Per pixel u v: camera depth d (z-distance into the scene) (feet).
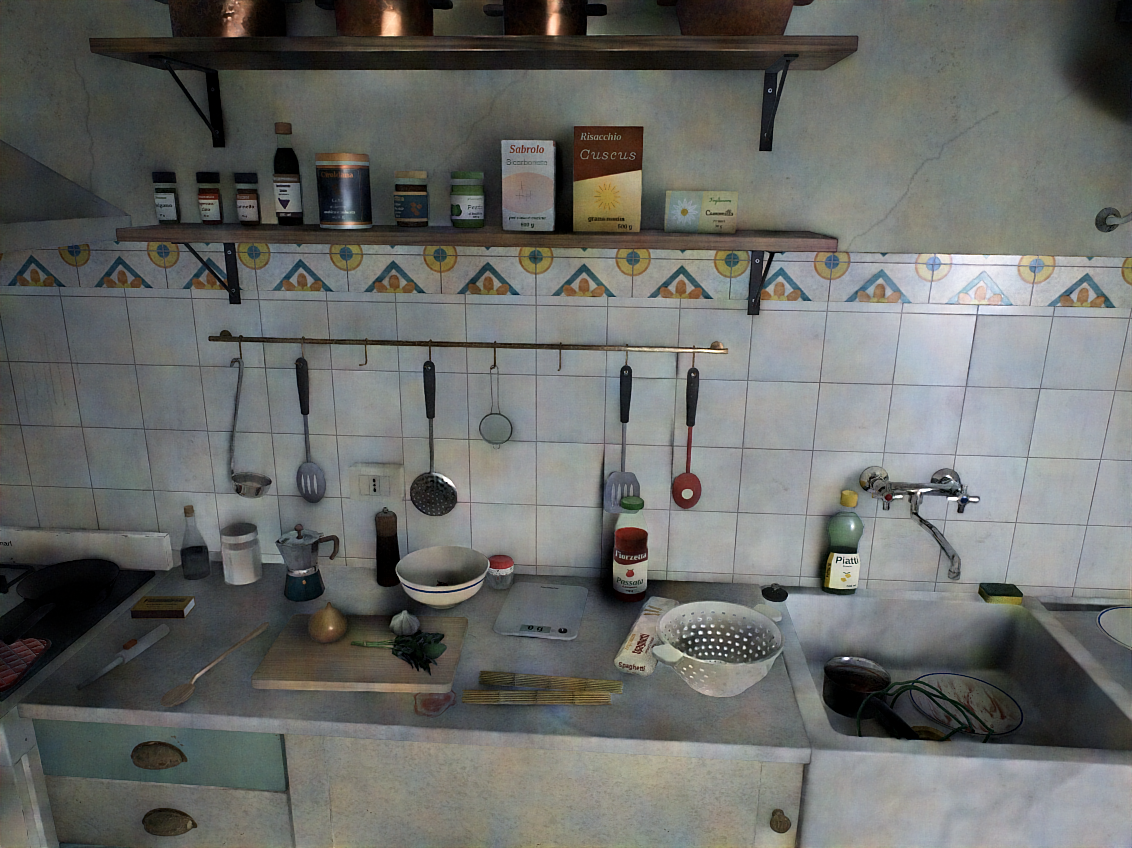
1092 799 4.312
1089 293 5.398
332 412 6.036
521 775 4.633
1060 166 5.224
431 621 5.468
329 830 4.846
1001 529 5.915
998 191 5.294
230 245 5.707
